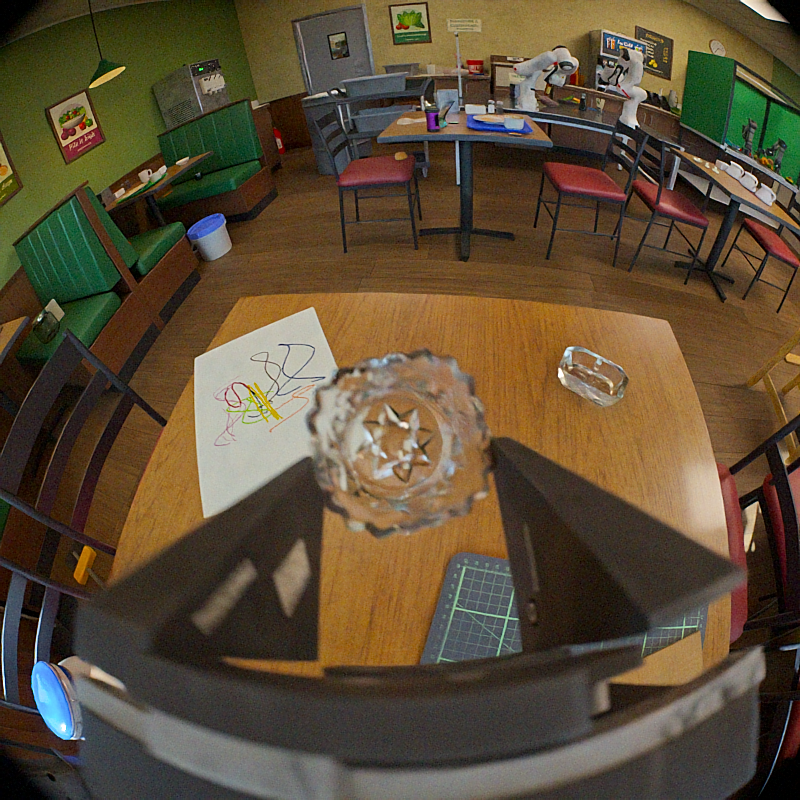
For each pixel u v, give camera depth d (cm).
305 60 295.9
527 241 189.5
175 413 43.7
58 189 135.8
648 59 196.6
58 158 122.4
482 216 212.0
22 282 129.5
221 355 49.3
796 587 23.5
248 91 316.5
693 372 123.1
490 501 32.9
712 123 154.6
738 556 41.3
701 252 182.1
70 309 138.4
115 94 142.5
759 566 68.8
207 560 5.1
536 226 198.4
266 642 5.9
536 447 35.7
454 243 192.6
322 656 25.3
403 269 180.7
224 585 5.1
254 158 237.4
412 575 29.5
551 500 6.4
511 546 9.6
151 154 218.3
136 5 87.3
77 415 51.2
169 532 33.3
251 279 195.3
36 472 125.4
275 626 6.5
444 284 169.6
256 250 218.1
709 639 19.2
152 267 163.5
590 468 33.3
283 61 293.2
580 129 275.3
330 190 269.9
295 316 52.3
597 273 167.6
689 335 136.0
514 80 249.6
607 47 184.9
